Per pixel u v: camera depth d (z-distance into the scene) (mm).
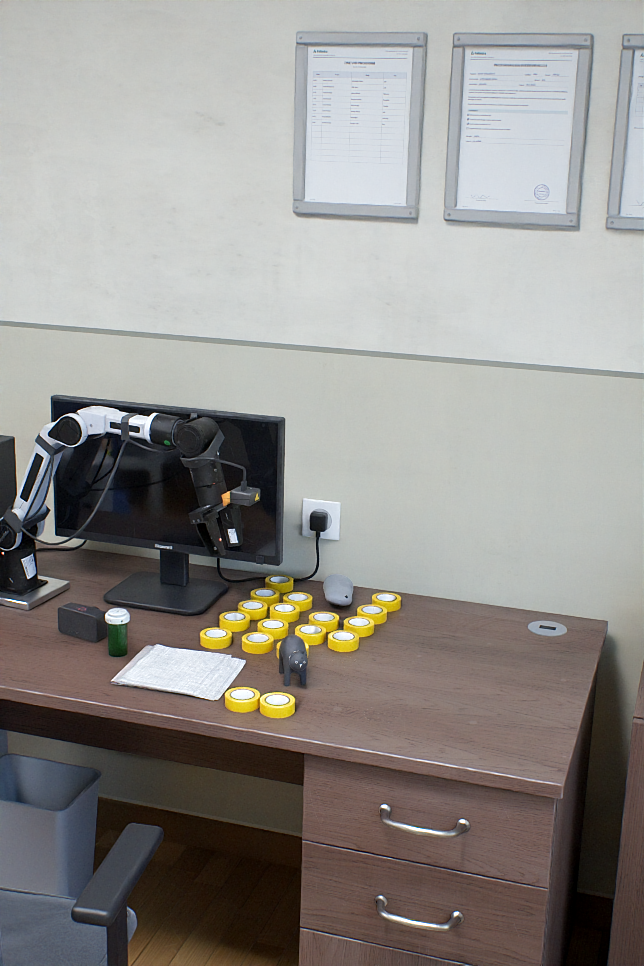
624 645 2586
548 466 2537
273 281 2613
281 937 2713
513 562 2612
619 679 2608
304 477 2706
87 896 1708
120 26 2572
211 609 2551
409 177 2456
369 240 2529
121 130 2629
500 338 2500
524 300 2466
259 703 2136
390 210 2484
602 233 2388
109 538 2612
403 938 2092
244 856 3002
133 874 1765
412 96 2414
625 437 2475
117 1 2560
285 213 2568
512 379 2513
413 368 2570
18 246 2772
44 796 2834
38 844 2659
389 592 2670
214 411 2474
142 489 2558
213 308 2670
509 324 2487
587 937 2741
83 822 2719
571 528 2556
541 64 2338
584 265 2414
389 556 2694
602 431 2485
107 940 1780
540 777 1931
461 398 2555
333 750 2017
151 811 3051
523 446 2542
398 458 2630
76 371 2808
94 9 2579
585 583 2577
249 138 2550
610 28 2291
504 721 2108
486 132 2400
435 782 1998
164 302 2701
